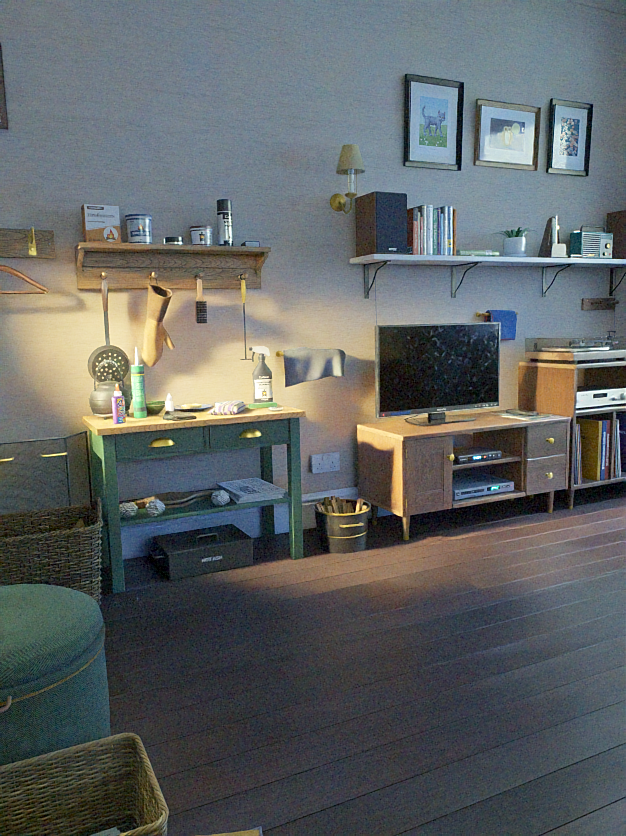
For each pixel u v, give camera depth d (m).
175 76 2.833
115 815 1.357
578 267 3.916
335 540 2.958
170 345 2.893
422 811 1.398
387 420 3.484
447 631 2.200
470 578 2.643
